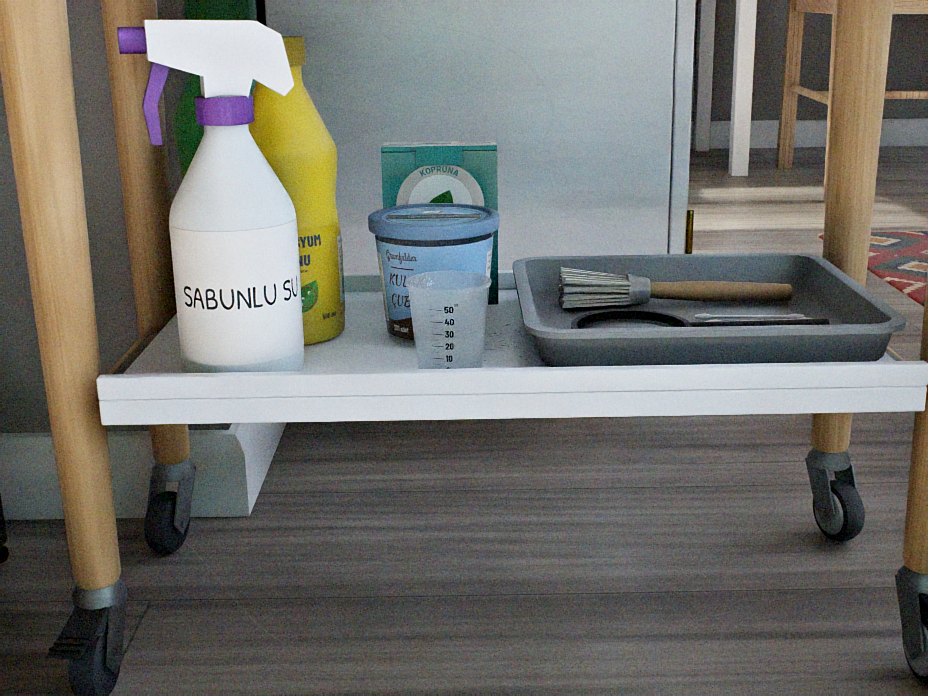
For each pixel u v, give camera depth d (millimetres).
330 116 1150
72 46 905
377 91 1143
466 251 752
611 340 706
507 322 832
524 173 1168
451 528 978
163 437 921
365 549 943
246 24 664
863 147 853
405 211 798
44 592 882
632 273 894
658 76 1140
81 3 895
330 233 775
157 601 866
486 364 739
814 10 2576
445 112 1150
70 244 669
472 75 1139
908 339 1478
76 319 681
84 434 702
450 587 880
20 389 987
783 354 712
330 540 960
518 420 1222
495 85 1142
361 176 1168
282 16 1122
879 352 715
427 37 1128
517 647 798
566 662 779
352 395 684
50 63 638
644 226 1184
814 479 944
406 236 742
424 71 1138
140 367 744
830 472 1077
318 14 1121
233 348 687
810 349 710
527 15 1123
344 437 1183
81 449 703
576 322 778
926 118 3274
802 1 2695
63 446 703
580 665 775
